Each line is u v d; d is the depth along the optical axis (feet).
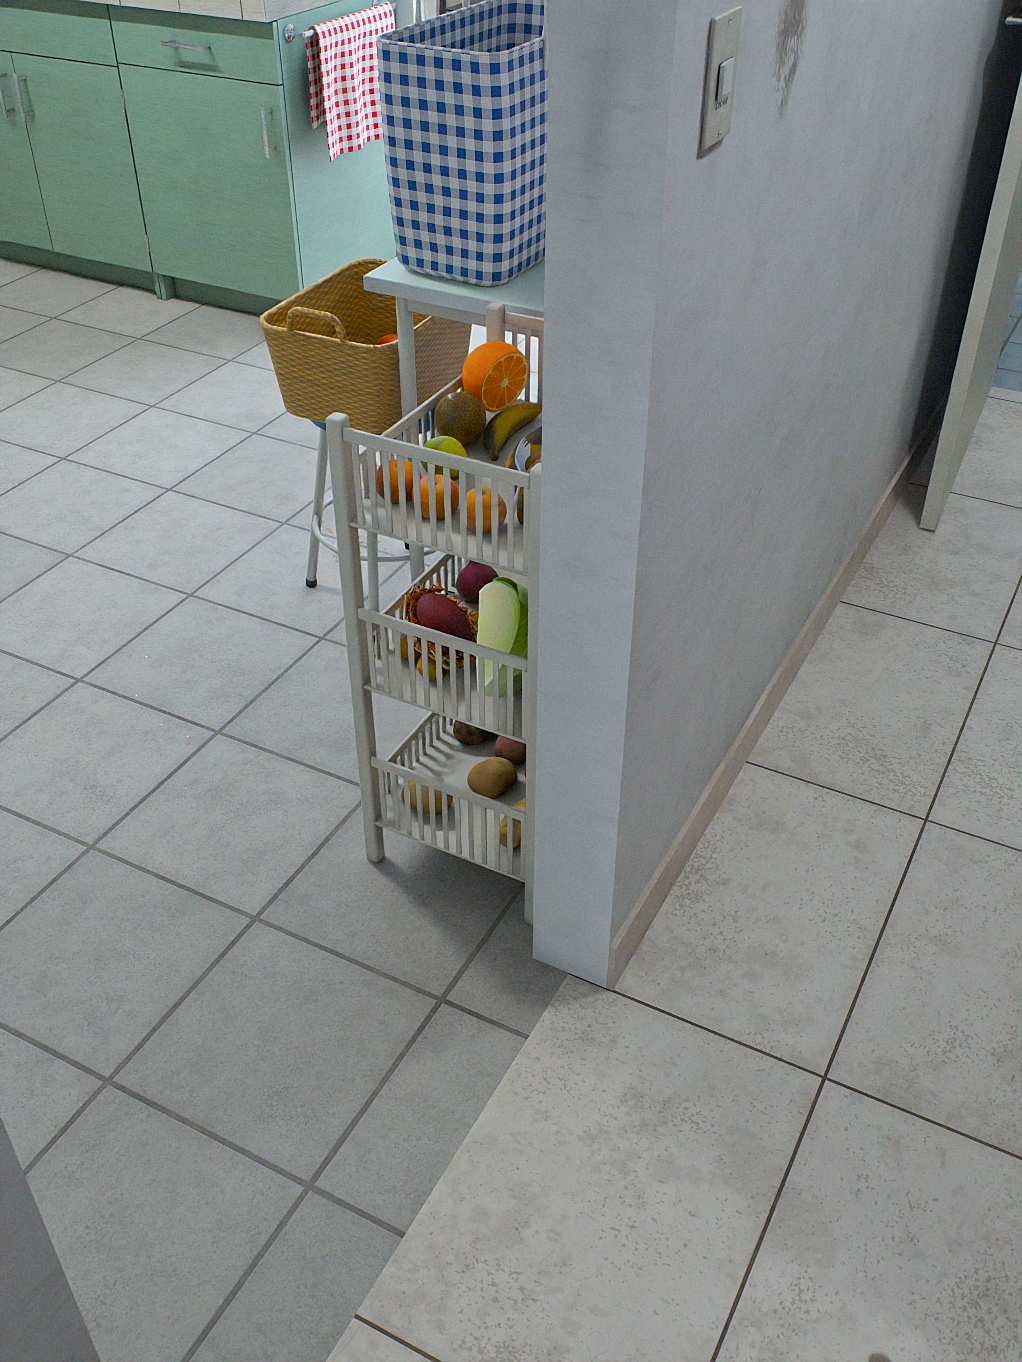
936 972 6.206
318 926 6.437
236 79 11.184
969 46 7.379
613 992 6.110
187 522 9.563
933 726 7.679
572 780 5.460
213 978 6.177
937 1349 4.795
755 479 5.867
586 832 5.597
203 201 12.045
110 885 6.658
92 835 6.949
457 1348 4.798
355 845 6.888
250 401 11.191
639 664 5.076
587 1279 5.007
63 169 12.645
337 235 12.356
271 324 7.455
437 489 5.460
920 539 9.371
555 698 5.244
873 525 9.096
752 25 4.139
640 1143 5.475
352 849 6.865
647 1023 5.968
